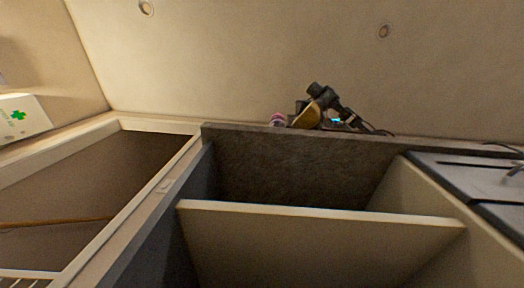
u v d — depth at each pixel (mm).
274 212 284
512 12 1453
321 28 1536
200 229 308
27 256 1171
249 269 385
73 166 1407
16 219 1103
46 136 1368
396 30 1534
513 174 375
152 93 1871
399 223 289
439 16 1476
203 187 401
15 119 1161
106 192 1724
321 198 562
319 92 619
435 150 457
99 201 1657
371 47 1606
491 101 1850
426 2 1429
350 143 451
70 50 1541
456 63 1664
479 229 276
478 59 1642
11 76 1205
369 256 347
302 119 583
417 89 1798
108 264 633
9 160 1062
